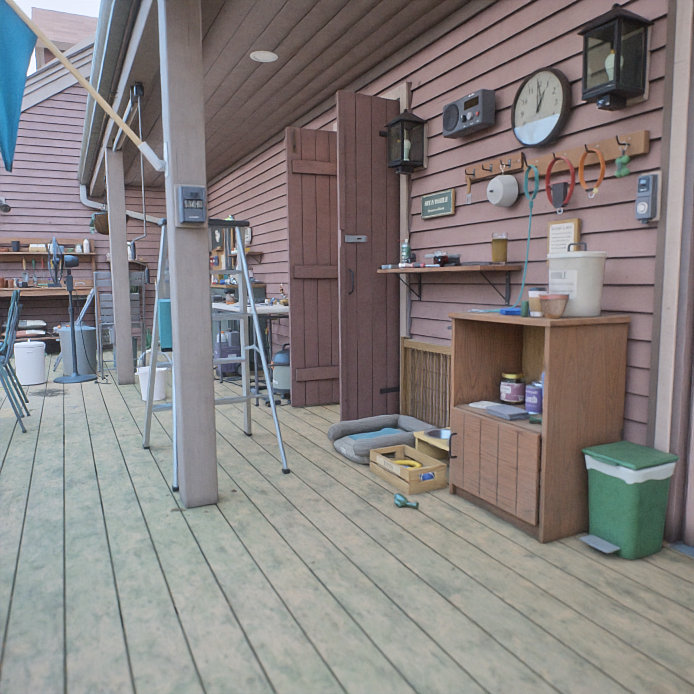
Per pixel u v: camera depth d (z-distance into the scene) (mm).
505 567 1901
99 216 5601
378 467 2787
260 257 6133
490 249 2863
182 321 2327
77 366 5878
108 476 2831
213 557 1990
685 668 1395
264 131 5314
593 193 2213
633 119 2115
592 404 2101
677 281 1969
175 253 2289
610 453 1987
